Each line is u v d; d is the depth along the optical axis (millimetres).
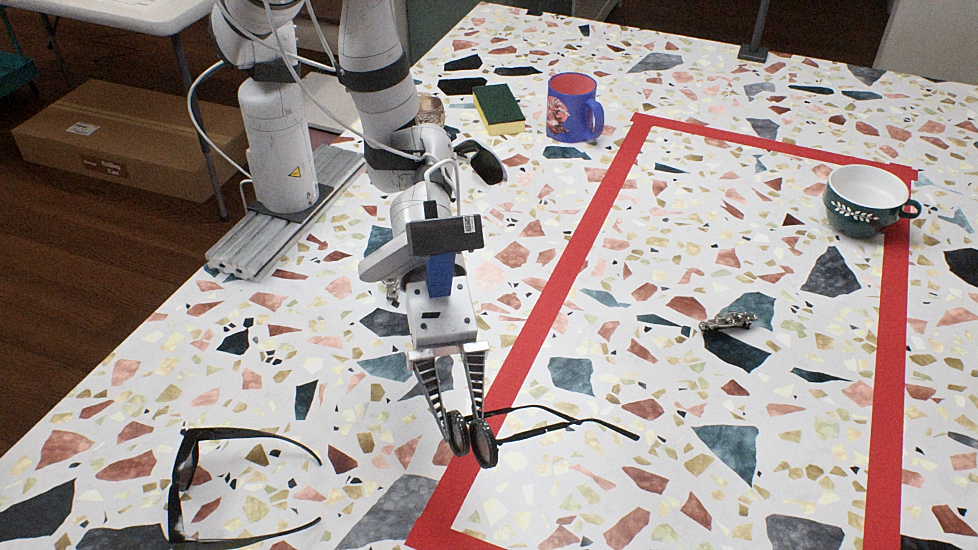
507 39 1827
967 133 1522
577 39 1827
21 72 3204
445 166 919
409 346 1104
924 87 1657
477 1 2532
